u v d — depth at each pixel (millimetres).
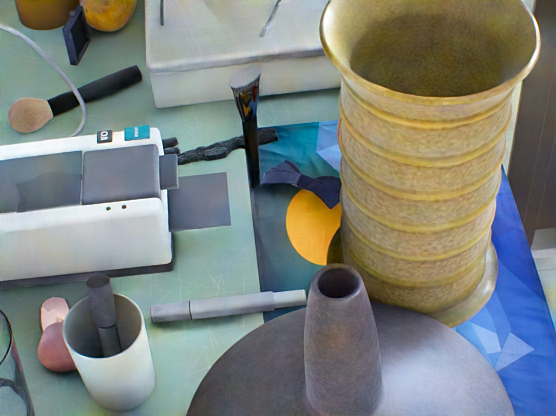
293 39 1115
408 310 944
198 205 1021
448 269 913
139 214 946
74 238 960
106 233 959
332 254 1012
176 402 925
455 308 961
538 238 2048
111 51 1250
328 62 1136
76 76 1222
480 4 825
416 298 940
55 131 1161
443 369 857
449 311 959
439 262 900
